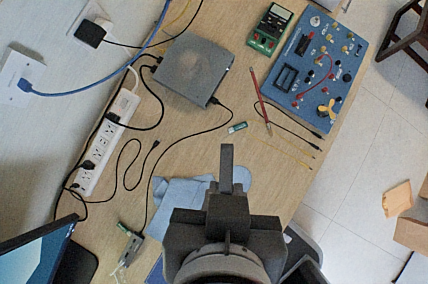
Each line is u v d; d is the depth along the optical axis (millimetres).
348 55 584
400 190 1275
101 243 604
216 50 560
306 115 583
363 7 1344
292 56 589
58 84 431
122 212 605
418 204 1289
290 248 1068
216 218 165
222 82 608
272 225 194
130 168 608
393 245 1286
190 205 592
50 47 360
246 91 605
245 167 597
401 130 1310
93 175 580
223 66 558
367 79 1328
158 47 616
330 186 1315
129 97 584
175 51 563
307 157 595
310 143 589
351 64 583
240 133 602
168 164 605
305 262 1027
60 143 537
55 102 450
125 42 576
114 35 517
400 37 1329
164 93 612
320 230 1308
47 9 308
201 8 617
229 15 614
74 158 634
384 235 1291
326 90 568
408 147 1305
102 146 582
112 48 540
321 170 1320
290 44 590
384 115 1318
